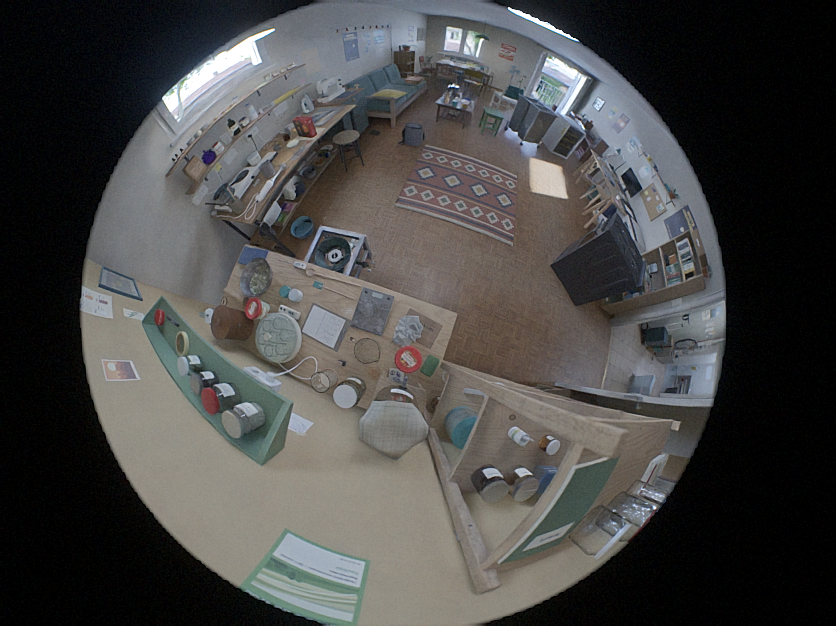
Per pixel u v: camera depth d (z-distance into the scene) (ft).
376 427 1.558
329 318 3.127
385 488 1.238
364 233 6.063
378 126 7.111
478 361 5.497
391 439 1.551
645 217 3.357
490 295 5.803
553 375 5.419
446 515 0.994
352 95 4.487
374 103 5.866
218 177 3.127
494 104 8.162
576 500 0.362
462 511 0.929
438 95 8.032
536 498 1.167
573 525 0.314
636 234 3.637
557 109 8.072
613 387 5.270
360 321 3.070
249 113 2.367
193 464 0.456
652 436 0.386
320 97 4.206
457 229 6.132
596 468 0.390
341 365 2.836
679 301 1.795
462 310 5.720
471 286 5.836
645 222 3.427
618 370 5.390
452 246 6.029
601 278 4.064
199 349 1.298
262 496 0.633
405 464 1.727
